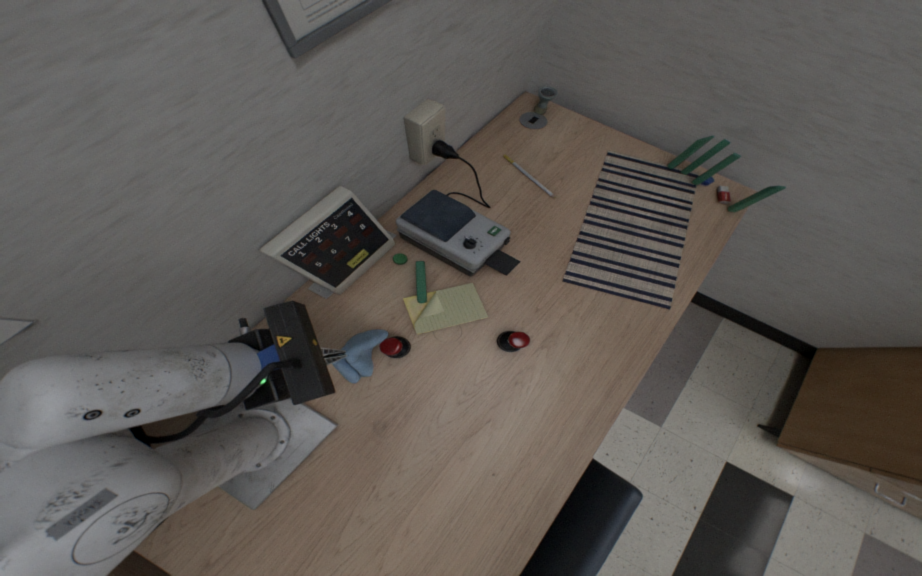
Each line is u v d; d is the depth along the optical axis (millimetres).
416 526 521
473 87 644
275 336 289
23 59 193
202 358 259
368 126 478
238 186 373
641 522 1179
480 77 638
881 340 1125
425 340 622
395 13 377
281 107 346
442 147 596
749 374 1394
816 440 1110
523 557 517
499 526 529
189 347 268
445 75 541
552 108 848
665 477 1235
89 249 295
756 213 903
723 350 1422
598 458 1240
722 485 1239
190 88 269
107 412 200
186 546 491
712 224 761
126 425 216
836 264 929
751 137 729
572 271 691
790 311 1221
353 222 542
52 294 297
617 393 614
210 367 258
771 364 1417
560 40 738
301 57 325
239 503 514
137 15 216
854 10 494
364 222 565
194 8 236
